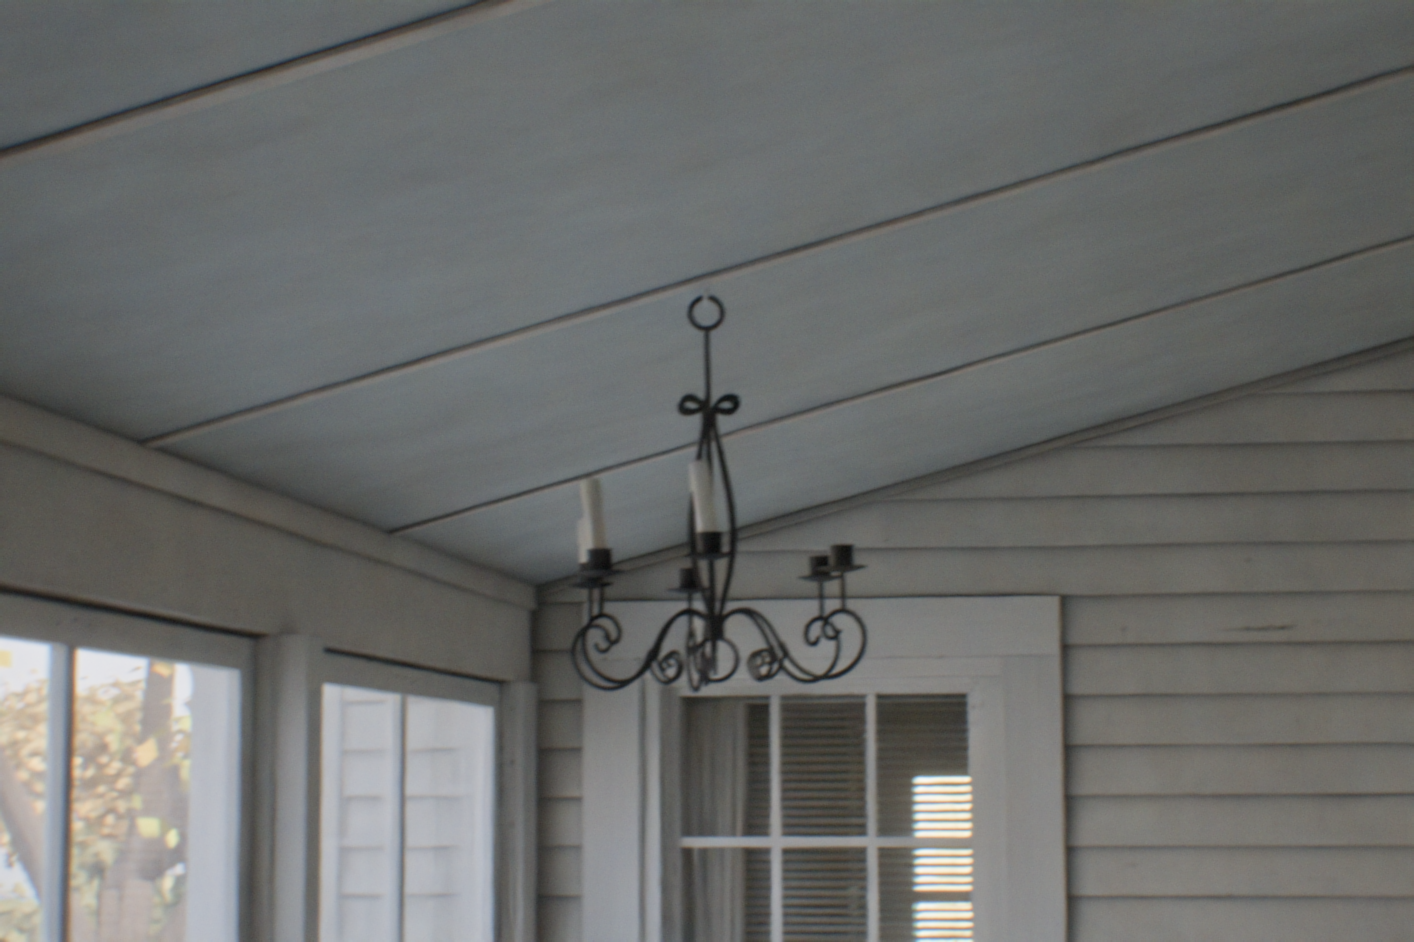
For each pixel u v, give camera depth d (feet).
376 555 15.438
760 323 12.742
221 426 11.777
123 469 11.546
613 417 14.069
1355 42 10.528
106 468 11.353
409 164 8.842
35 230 8.493
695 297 11.864
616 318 11.859
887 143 10.155
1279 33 10.092
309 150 8.431
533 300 11.124
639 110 8.924
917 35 8.916
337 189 8.903
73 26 6.938
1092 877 18.888
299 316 10.375
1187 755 18.911
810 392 14.889
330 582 14.673
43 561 10.774
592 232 10.298
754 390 14.380
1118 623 19.070
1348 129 11.986
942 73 9.428
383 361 11.490
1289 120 11.528
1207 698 18.943
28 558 10.627
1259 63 10.450
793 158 10.012
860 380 14.933
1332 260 15.090
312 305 10.265
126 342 10.078
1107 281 13.973
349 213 9.205
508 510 16.088
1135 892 18.817
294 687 13.717
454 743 18.016
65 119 7.599
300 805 13.640
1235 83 10.659
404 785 16.544
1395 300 17.144
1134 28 9.511
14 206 8.214
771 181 10.255
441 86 8.165
